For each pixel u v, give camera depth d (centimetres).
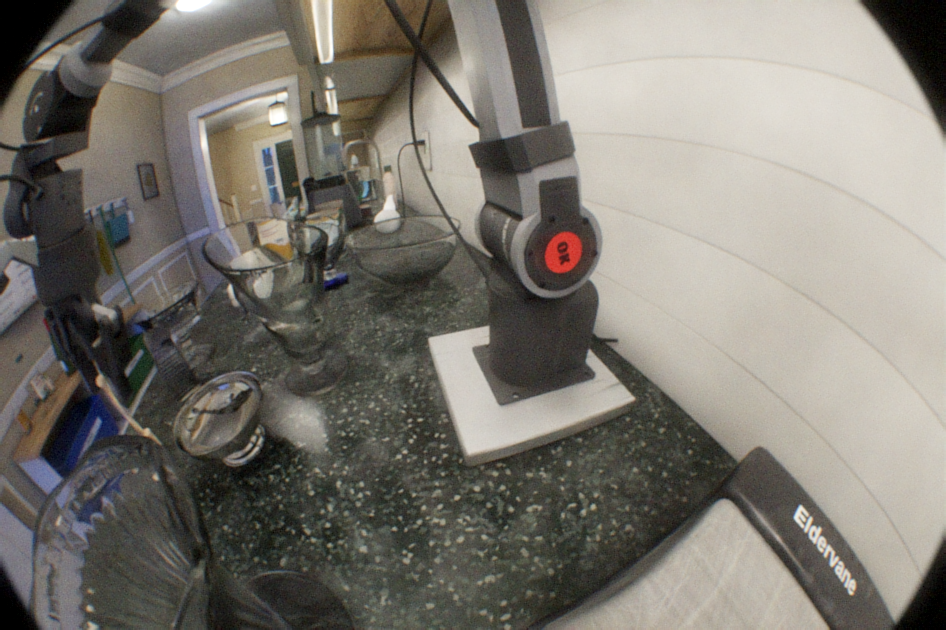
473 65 12.5
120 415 78.0
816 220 8.2
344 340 35.1
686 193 17.3
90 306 10.2
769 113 8.0
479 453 19.9
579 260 17.4
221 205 461.7
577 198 14.9
